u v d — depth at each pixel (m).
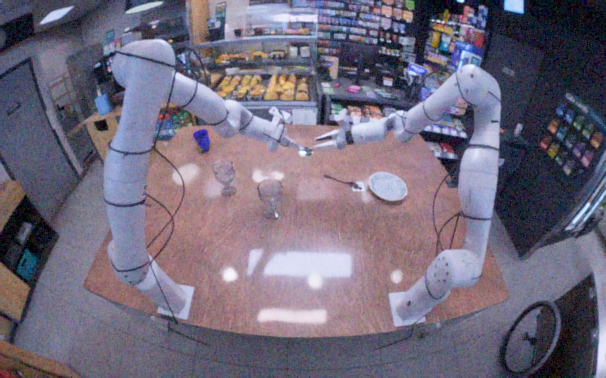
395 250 0.773
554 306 0.601
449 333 1.119
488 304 0.563
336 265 0.732
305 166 1.130
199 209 0.898
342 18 2.903
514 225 1.644
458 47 1.315
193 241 0.778
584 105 0.581
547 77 0.953
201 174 1.070
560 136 0.933
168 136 1.618
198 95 0.399
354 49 1.655
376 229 0.847
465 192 0.368
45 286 1.024
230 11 2.876
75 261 1.335
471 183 0.353
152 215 0.857
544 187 1.226
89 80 2.795
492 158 0.324
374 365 1.035
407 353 1.068
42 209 1.458
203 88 0.409
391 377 0.961
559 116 0.924
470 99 0.337
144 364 0.903
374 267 0.724
